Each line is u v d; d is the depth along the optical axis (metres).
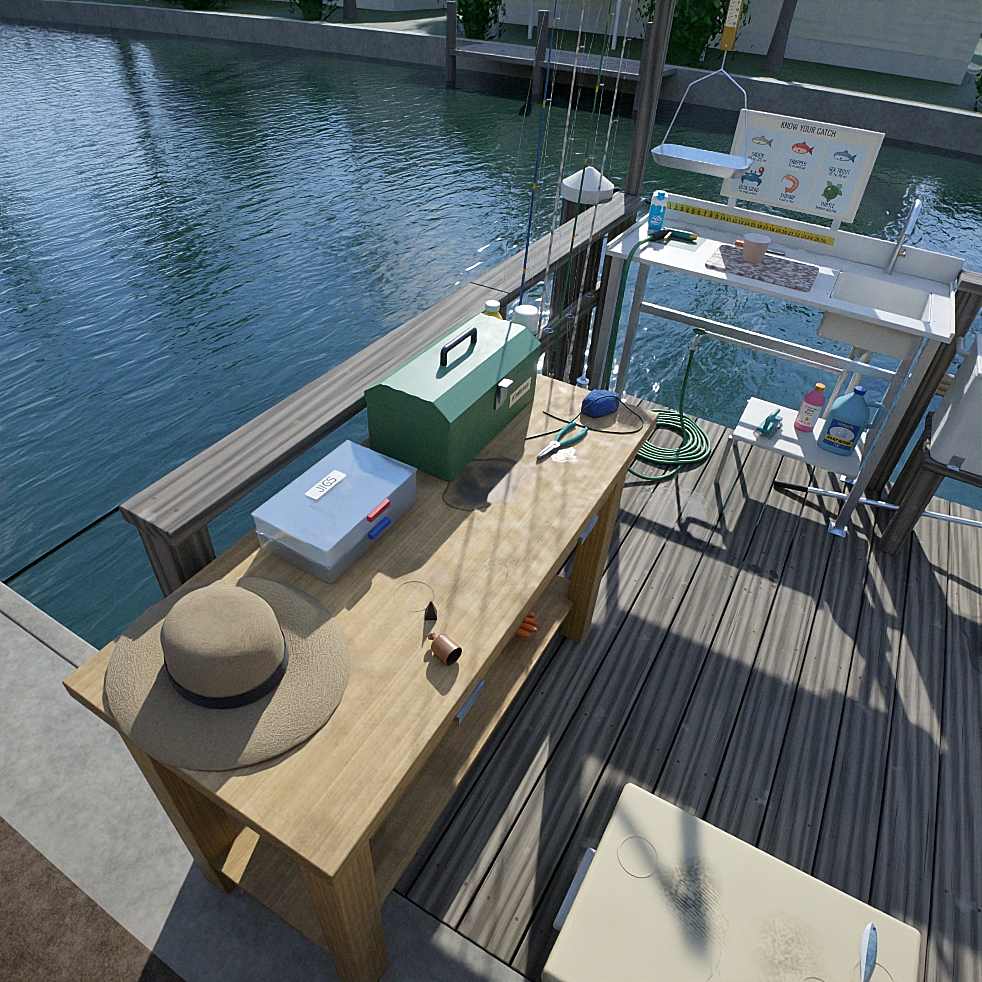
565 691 2.070
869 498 2.890
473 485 1.461
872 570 2.547
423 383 1.413
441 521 1.368
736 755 1.928
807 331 5.468
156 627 1.112
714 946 1.197
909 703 2.089
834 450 2.676
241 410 4.130
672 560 2.536
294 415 1.443
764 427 2.729
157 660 1.062
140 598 2.971
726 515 2.754
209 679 0.964
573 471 1.518
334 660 1.089
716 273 2.394
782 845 1.732
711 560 2.547
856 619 2.351
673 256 2.502
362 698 1.045
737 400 4.554
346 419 1.491
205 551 1.279
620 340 5.146
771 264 2.467
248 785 0.927
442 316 1.849
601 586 2.416
